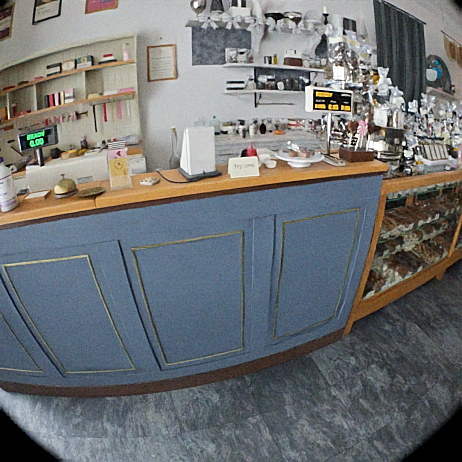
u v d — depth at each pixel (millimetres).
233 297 1059
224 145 2533
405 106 3523
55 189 742
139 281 900
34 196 748
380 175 1048
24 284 764
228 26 2261
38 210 673
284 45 2779
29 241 715
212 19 2176
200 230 900
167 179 845
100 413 993
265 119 3083
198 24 2337
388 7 2710
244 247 979
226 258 974
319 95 1044
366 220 1123
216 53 2615
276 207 946
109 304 903
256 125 2783
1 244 679
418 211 1868
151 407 1087
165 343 1058
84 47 2145
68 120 2328
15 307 772
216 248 945
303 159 912
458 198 2061
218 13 2273
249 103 2953
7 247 691
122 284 880
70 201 719
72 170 906
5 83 1938
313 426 960
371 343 1403
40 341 870
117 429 923
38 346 867
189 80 2662
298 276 1125
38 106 2119
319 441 870
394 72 3208
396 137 1040
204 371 1203
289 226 1005
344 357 1345
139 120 2602
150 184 810
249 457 832
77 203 710
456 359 1066
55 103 2151
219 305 1054
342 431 896
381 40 2948
